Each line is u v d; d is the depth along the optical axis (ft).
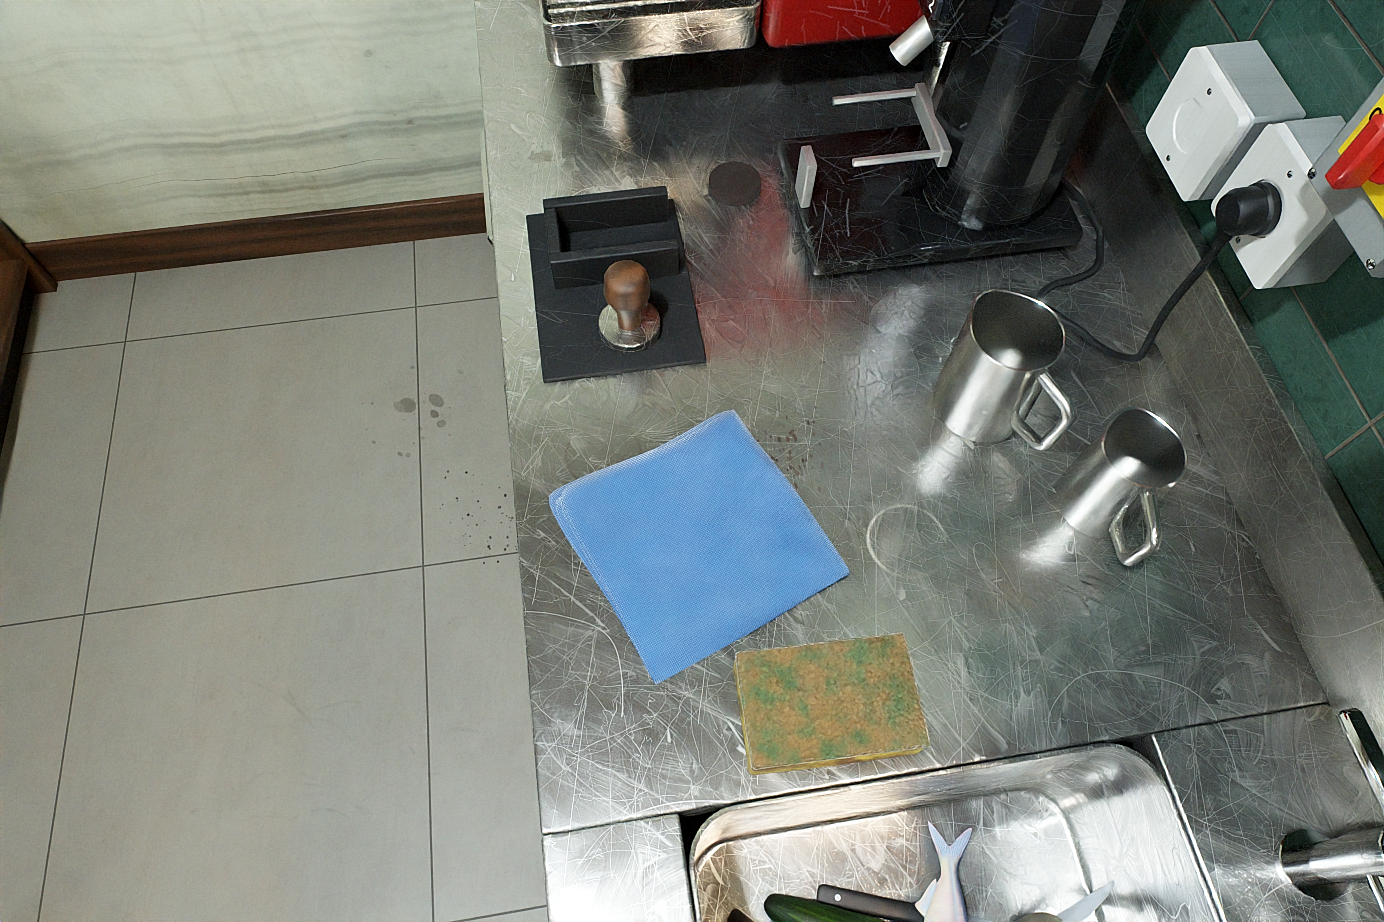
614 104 3.330
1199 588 2.486
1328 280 2.228
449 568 5.629
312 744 5.133
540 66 3.420
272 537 5.712
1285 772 2.264
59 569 5.600
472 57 5.625
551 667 2.367
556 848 2.166
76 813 4.952
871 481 2.627
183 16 5.114
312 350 6.367
